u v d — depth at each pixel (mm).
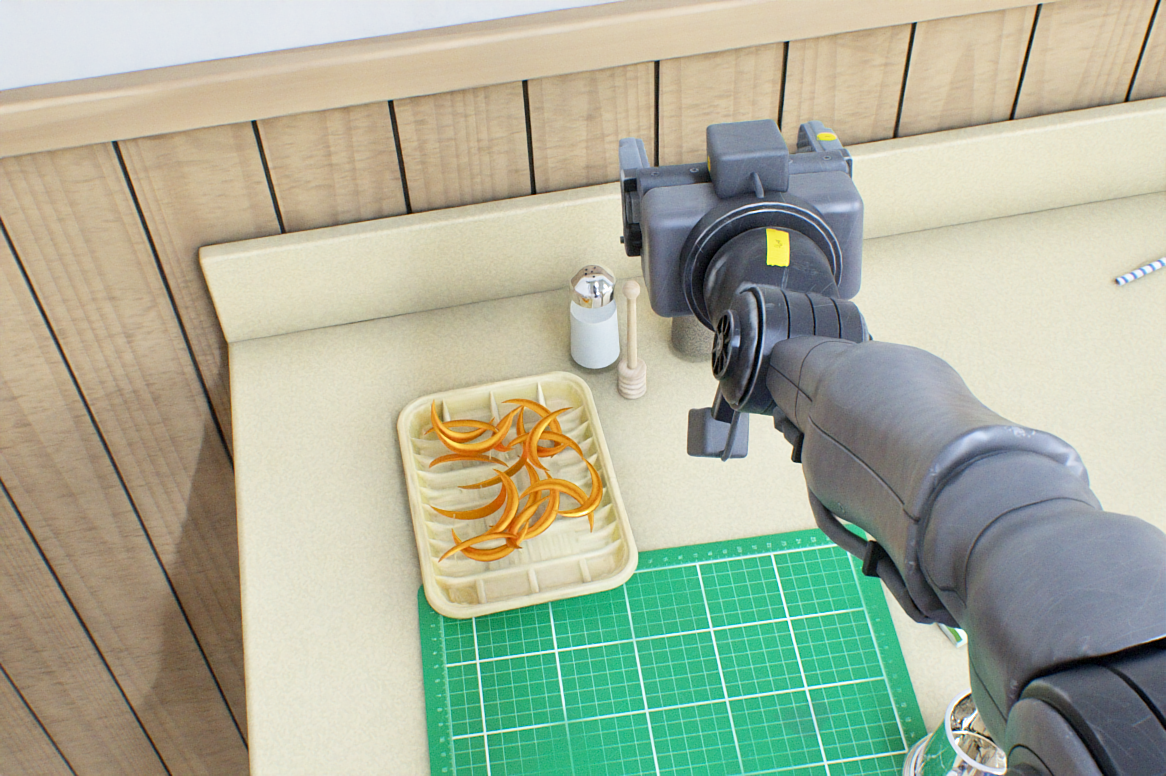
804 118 1080
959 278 1134
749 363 560
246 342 1115
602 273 1029
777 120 1081
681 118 1057
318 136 1007
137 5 911
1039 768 298
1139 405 1050
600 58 983
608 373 1085
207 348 1144
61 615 1377
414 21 959
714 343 592
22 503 1243
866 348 470
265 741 907
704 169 673
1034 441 386
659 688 918
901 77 1067
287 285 1079
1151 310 1107
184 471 1252
